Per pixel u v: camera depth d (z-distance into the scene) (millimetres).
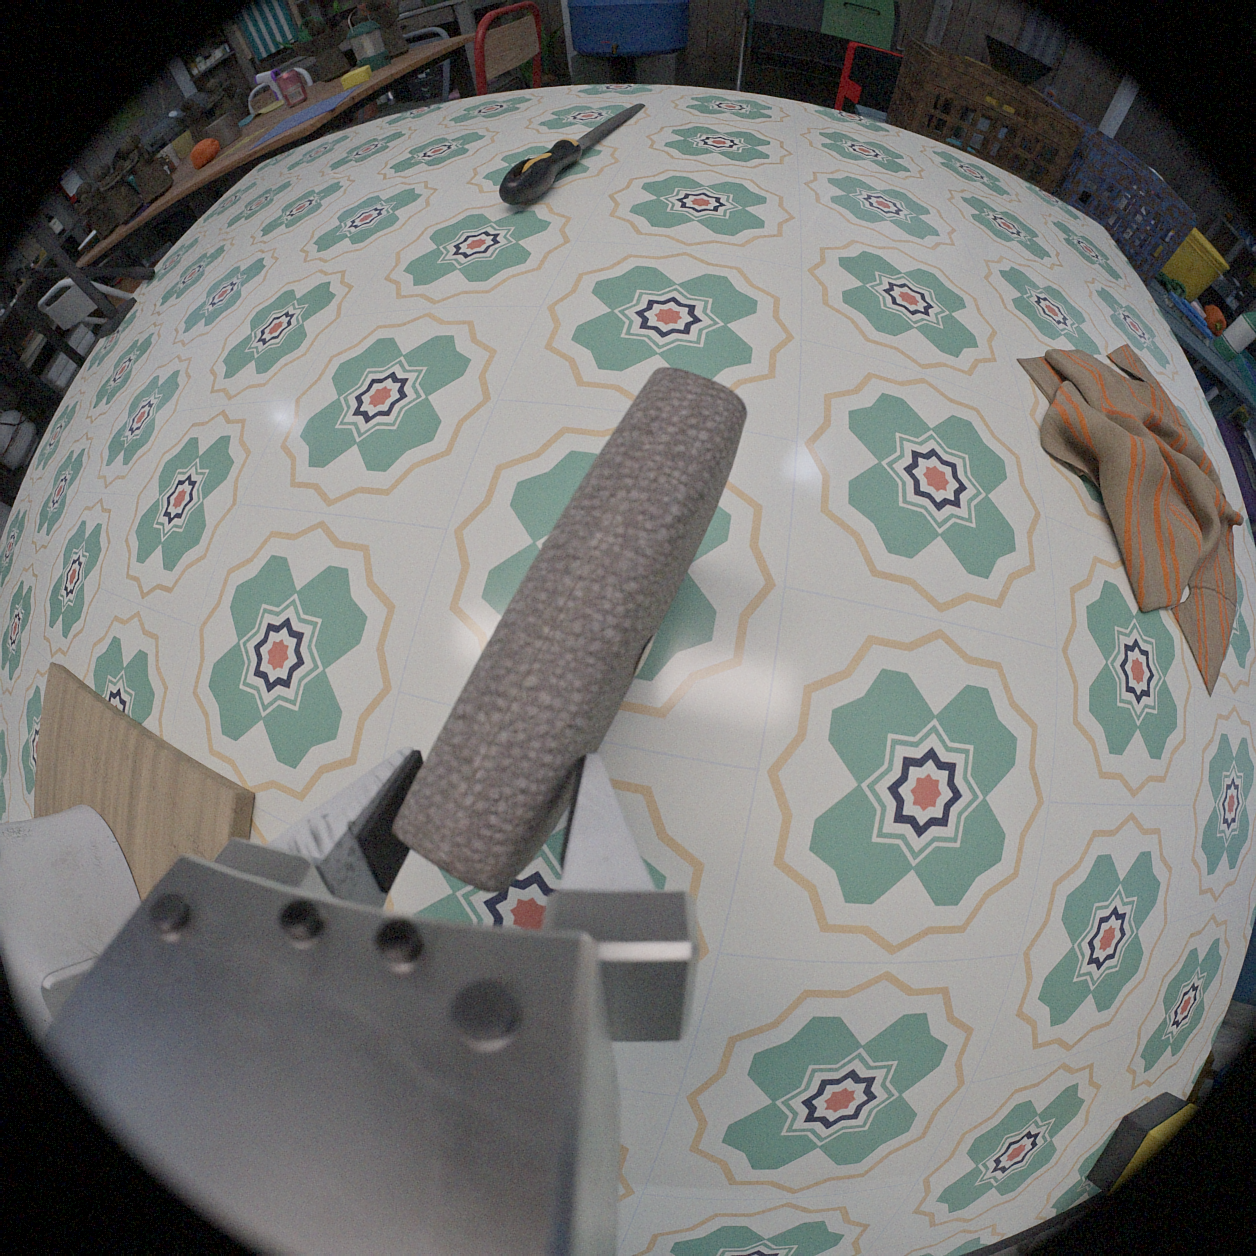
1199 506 186
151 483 236
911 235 275
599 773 100
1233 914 132
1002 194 320
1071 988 144
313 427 234
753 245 264
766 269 256
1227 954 122
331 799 85
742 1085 147
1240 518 183
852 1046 150
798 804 180
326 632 202
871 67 702
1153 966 137
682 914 59
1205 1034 102
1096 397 213
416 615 203
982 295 257
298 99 542
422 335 248
